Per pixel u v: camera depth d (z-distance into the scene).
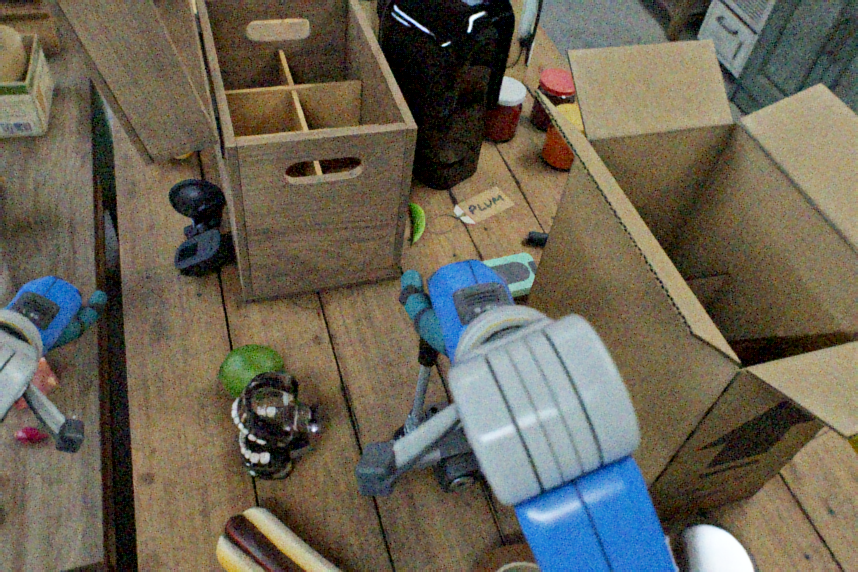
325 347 0.865
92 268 0.980
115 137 1.066
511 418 0.305
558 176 1.131
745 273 0.755
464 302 0.446
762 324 0.744
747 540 0.768
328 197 0.804
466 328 0.426
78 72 1.258
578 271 0.727
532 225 1.050
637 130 0.703
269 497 0.736
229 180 0.744
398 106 0.790
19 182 1.068
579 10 3.300
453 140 1.006
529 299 0.854
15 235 1.001
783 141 0.702
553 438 0.304
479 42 0.908
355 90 0.938
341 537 0.718
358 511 0.737
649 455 0.654
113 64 0.614
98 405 0.848
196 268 0.876
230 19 0.911
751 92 2.816
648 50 0.721
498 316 0.395
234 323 0.872
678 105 0.720
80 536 0.748
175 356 0.832
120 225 0.954
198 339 0.851
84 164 1.110
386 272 0.932
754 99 2.823
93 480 0.788
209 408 0.794
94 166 1.126
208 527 0.708
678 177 0.771
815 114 0.709
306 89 0.914
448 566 0.712
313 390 0.824
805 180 0.672
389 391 0.836
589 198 0.685
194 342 0.848
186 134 0.687
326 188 0.793
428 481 0.768
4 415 0.531
